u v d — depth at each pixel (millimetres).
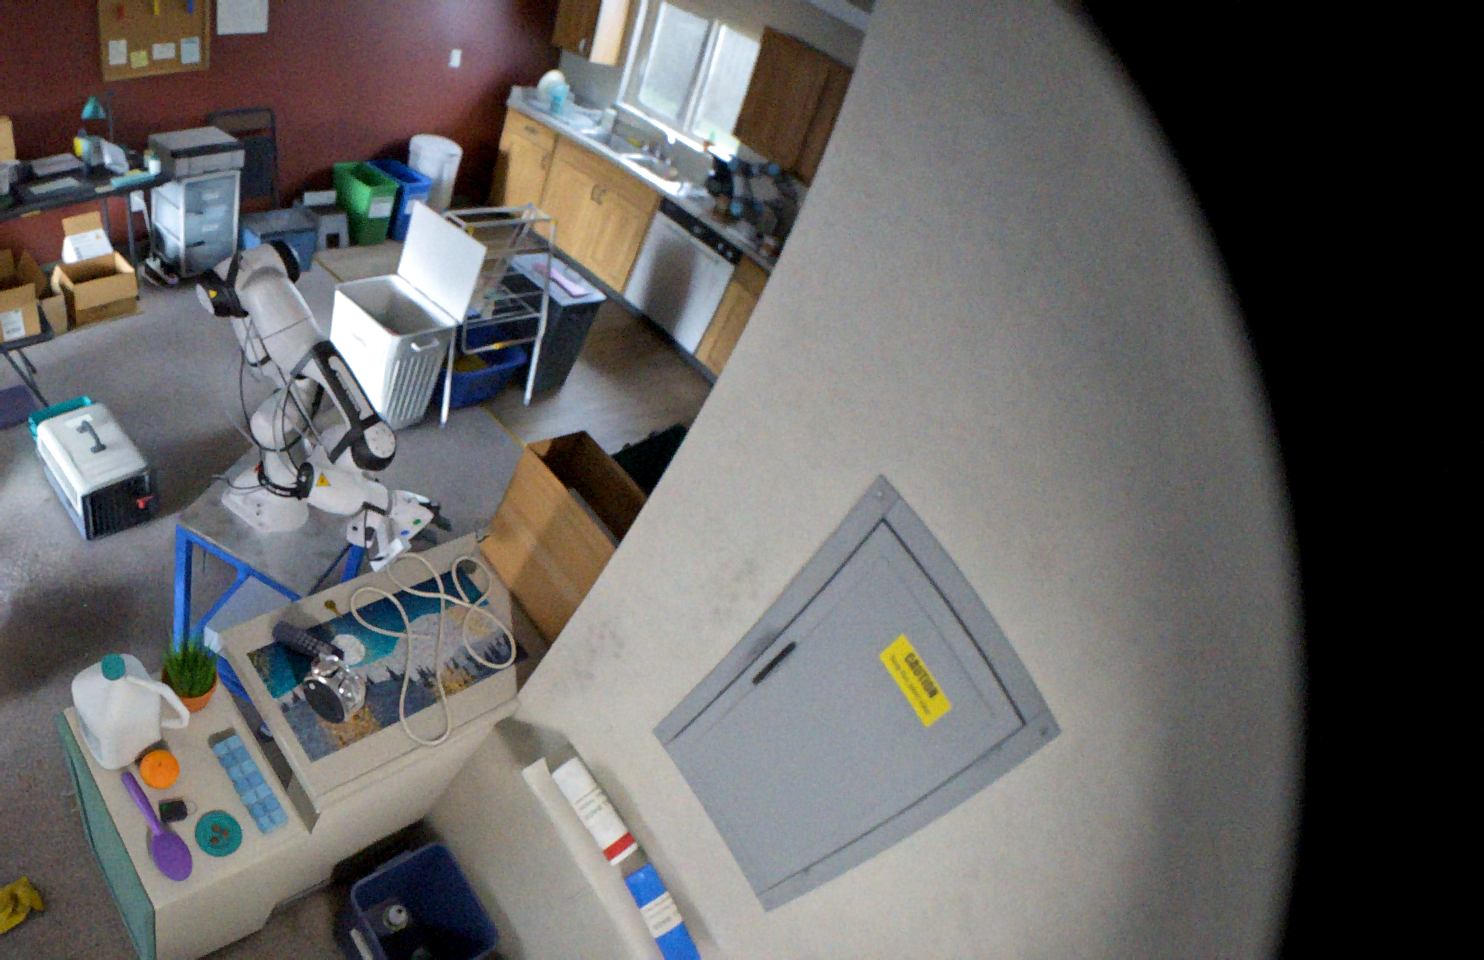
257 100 3394
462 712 1434
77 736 1561
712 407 768
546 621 1484
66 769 2428
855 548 627
